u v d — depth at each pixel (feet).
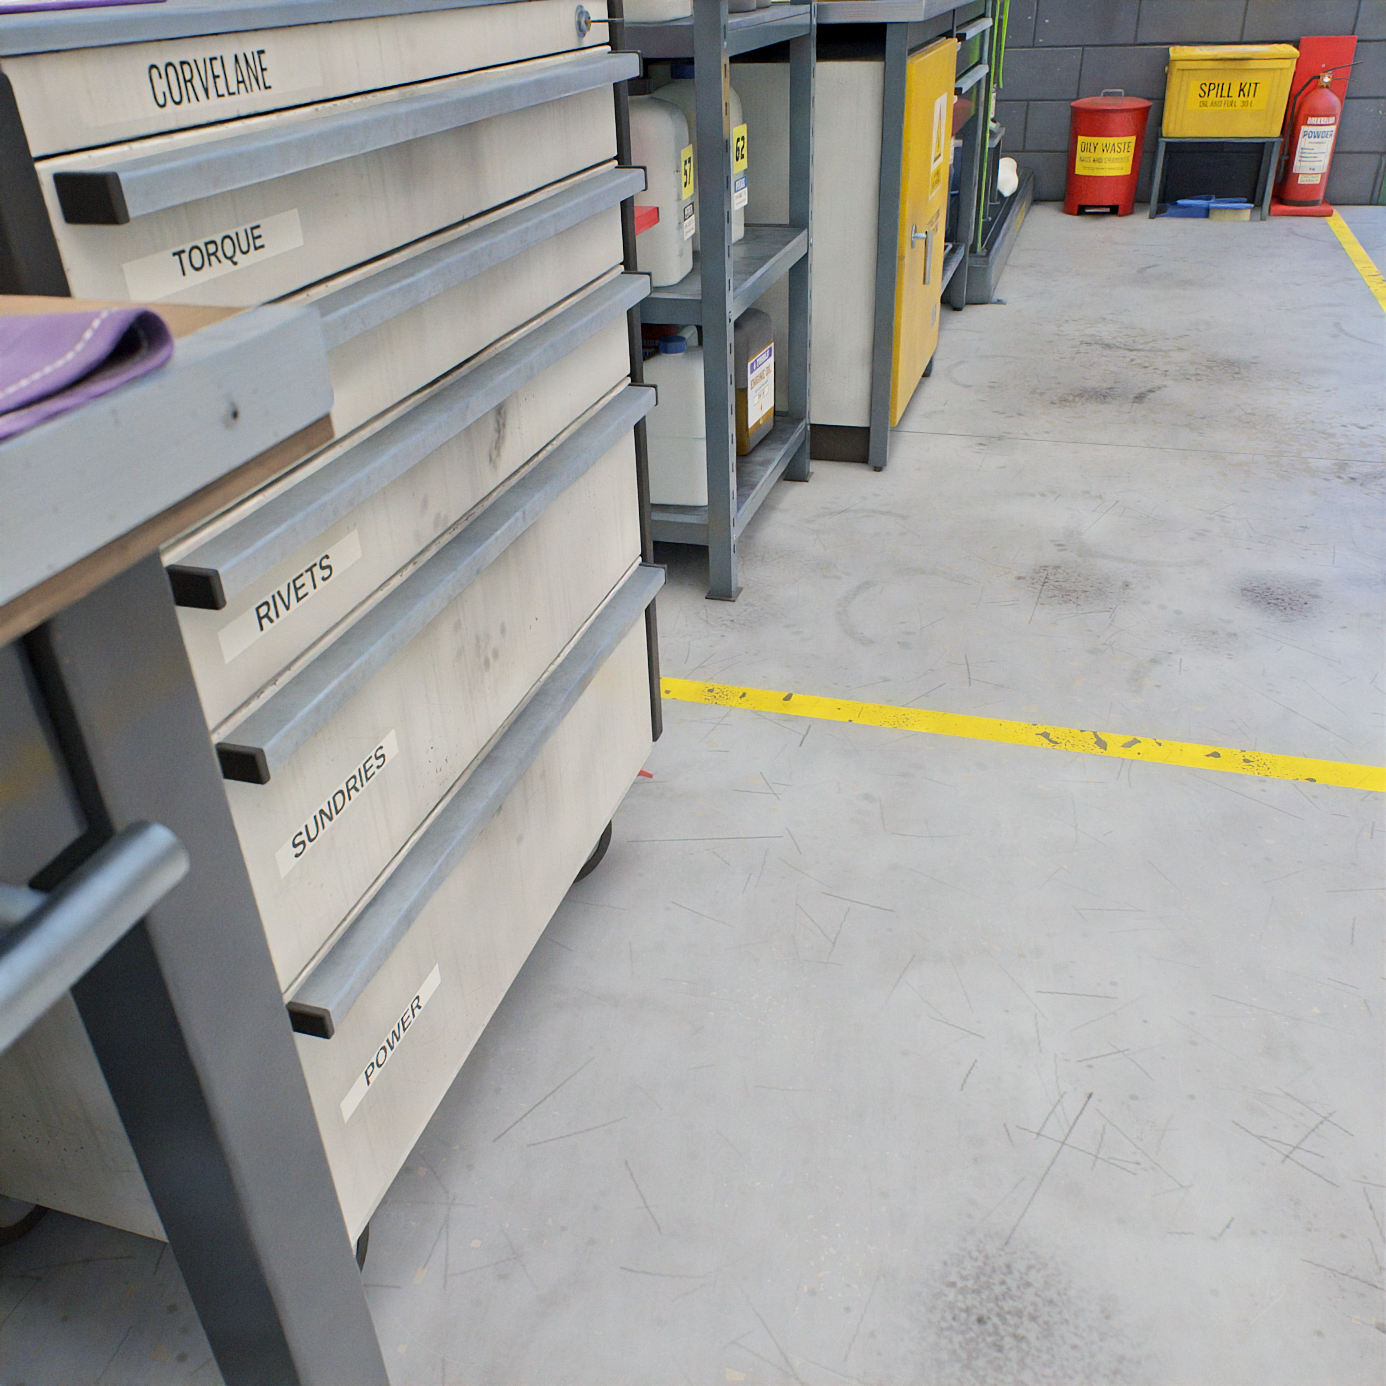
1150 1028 4.283
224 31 2.081
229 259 2.171
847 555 7.703
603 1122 4.022
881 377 8.556
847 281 8.382
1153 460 8.903
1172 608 6.941
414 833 3.110
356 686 2.562
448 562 2.969
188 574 2.089
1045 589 7.201
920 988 4.487
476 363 3.099
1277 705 6.034
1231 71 15.367
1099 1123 3.948
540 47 3.235
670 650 6.734
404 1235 3.691
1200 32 16.283
